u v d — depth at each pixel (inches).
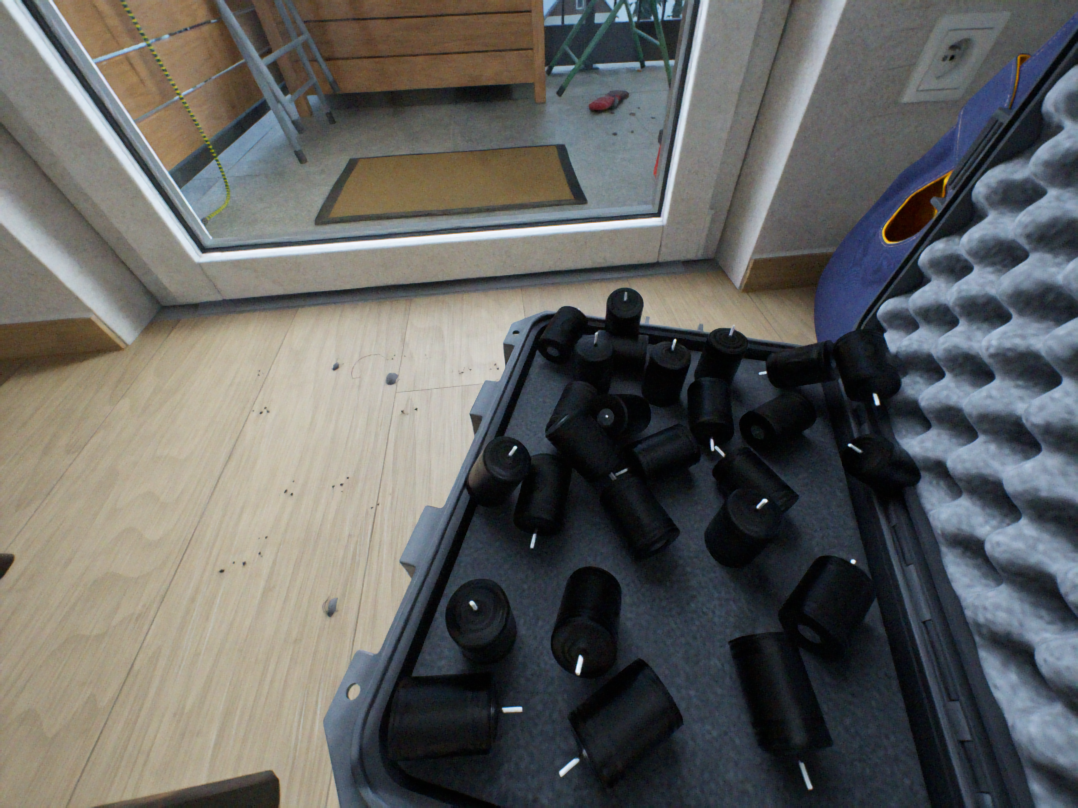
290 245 25.98
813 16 18.96
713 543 10.97
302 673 13.81
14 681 13.83
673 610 10.38
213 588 15.68
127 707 13.30
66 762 12.43
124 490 18.58
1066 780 6.82
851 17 17.63
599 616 8.40
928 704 8.77
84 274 23.05
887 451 10.95
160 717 13.11
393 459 19.36
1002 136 10.35
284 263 25.81
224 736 12.76
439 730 7.82
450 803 7.93
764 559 11.20
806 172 22.39
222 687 13.60
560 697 9.23
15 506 18.16
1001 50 19.22
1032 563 7.92
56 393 22.70
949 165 17.01
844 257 22.04
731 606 10.43
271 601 15.33
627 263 28.80
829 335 21.88
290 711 13.13
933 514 10.14
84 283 23.00
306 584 15.70
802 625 9.41
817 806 8.06
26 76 18.12
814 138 21.13
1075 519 7.76
